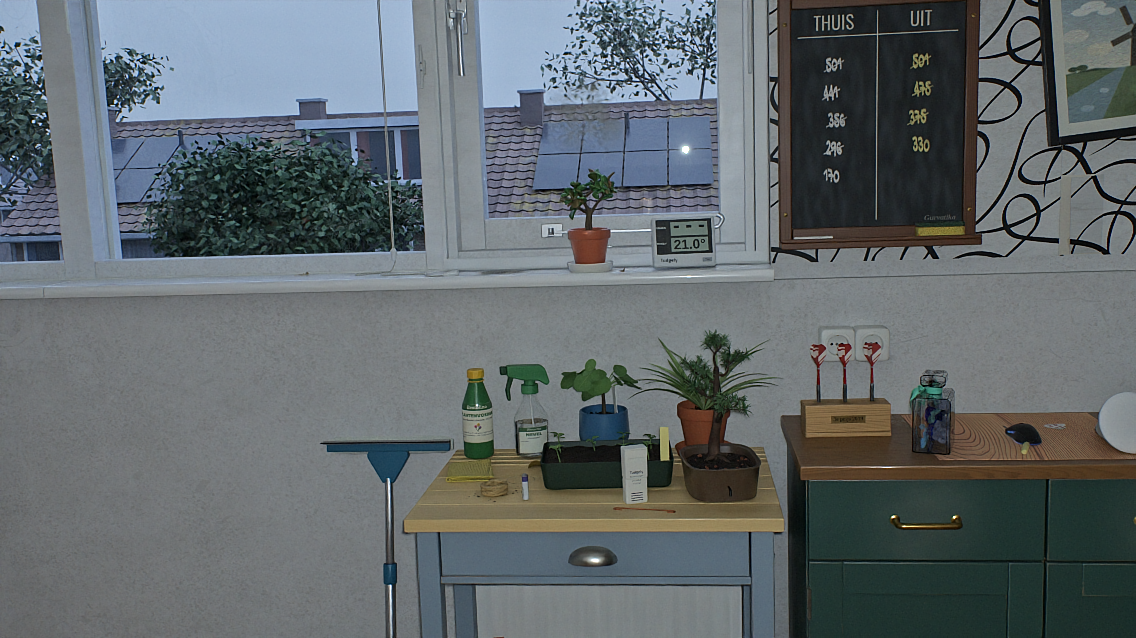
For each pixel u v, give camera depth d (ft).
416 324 7.197
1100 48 6.555
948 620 5.976
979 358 6.880
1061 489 5.788
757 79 6.860
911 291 6.860
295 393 7.347
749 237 7.017
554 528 5.765
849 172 6.817
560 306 7.087
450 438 7.234
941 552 5.899
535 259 7.161
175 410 7.446
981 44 6.669
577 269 6.836
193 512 7.542
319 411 7.349
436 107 7.078
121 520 7.602
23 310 7.445
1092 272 6.739
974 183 6.728
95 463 7.558
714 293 6.979
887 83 6.718
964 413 6.894
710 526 5.682
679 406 6.816
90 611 7.725
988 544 5.868
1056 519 5.814
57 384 7.500
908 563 5.926
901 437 6.376
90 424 7.520
